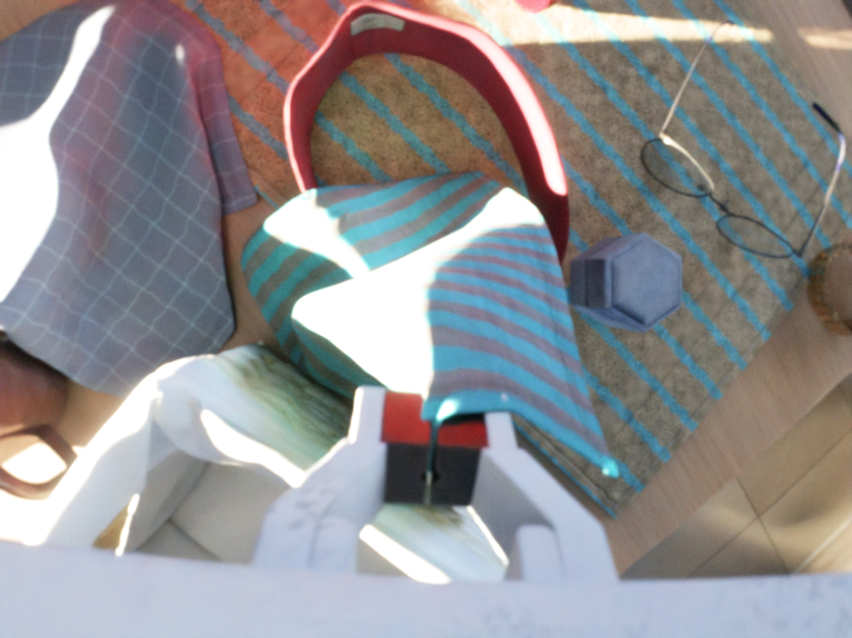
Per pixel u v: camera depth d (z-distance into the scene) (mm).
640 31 311
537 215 228
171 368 170
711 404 342
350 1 287
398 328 128
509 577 76
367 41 272
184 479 256
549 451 329
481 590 59
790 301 344
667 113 319
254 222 296
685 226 327
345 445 88
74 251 245
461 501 99
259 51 283
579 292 306
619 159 317
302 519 74
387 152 298
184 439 168
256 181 290
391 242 269
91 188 253
